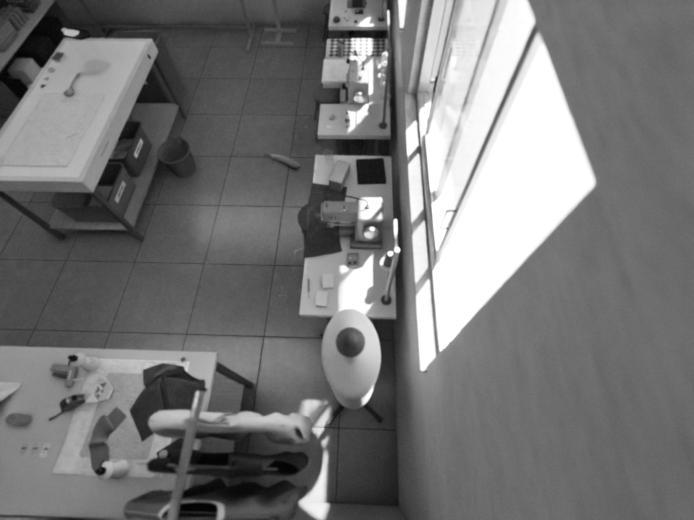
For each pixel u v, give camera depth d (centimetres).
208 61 441.5
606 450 40.1
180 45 458.2
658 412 33.3
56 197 292.3
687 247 30.7
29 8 404.5
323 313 205.7
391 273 173.6
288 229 322.6
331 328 140.3
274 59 440.6
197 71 432.6
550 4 54.1
